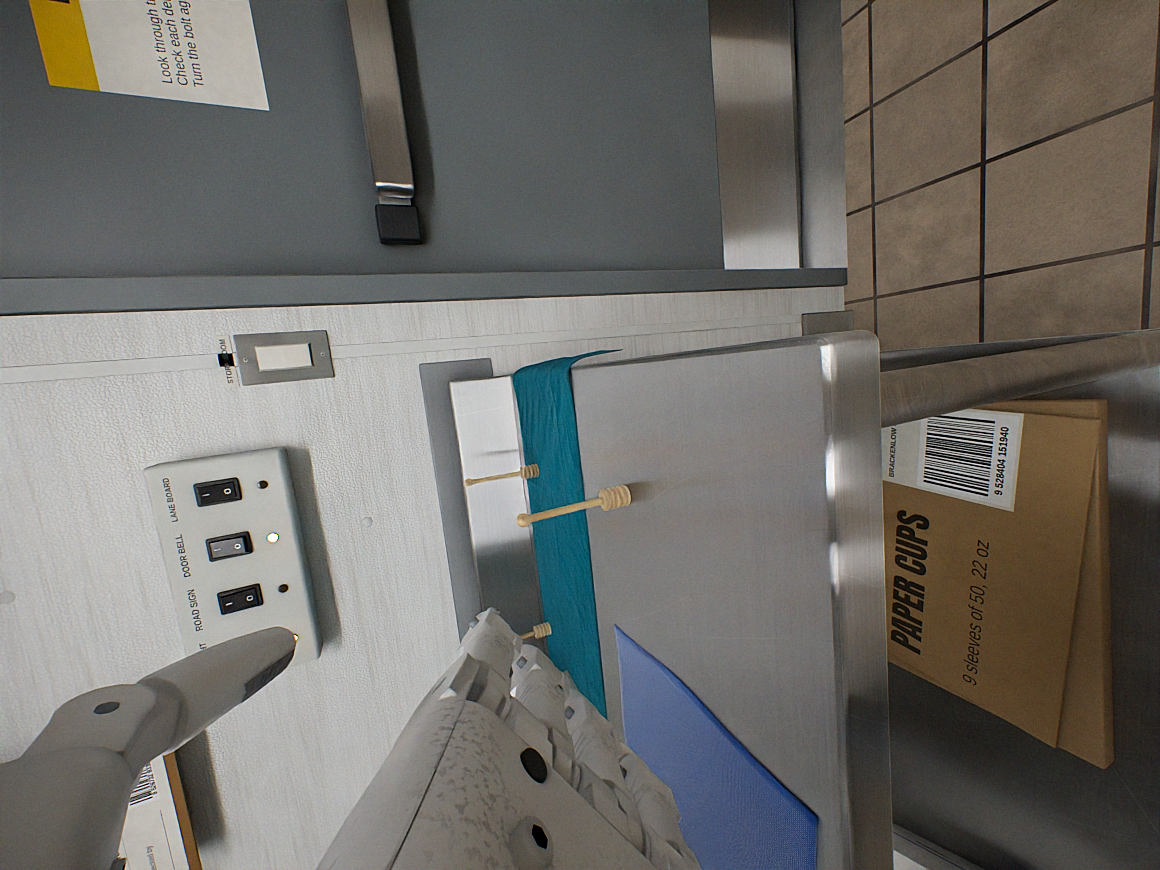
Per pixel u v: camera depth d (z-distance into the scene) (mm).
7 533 568
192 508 602
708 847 397
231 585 626
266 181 730
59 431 579
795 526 257
